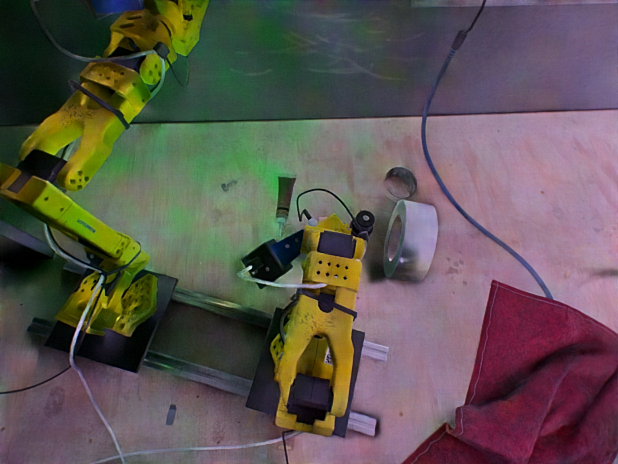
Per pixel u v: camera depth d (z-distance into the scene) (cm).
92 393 47.1
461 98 64.7
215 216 58.1
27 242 48.8
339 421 44.5
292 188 59.1
